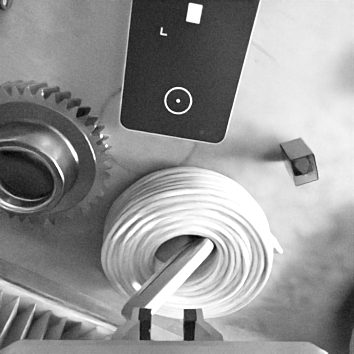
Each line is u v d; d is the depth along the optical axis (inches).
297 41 12.26
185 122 12.69
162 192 12.68
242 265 14.27
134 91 12.11
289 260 16.97
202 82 12.03
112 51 12.23
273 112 13.44
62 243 16.09
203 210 12.91
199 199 12.65
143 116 12.54
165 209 12.76
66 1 11.46
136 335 10.29
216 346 8.92
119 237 13.43
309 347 9.03
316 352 8.87
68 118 12.44
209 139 13.03
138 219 13.05
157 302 11.94
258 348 8.92
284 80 12.88
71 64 12.39
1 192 12.67
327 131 13.88
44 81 12.64
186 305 15.09
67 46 12.11
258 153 14.24
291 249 16.66
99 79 12.67
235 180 14.80
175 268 12.74
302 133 13.89
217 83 12.06
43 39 11.98
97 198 15.01
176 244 16.28
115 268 14.10
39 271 16.83
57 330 16.53
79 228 15.72
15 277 16.06
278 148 14.16
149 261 14.05
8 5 10.15
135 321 10.24
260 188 15.02
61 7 11.54
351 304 18.54
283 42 12.26
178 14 11.01
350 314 18.90
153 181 13.48
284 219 15.82
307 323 19.14
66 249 16.26
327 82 12.96
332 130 13.86
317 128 13.81
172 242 16.21
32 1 11.43
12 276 16.01
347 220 15.95
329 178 14.89
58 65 12.40
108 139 13.76
